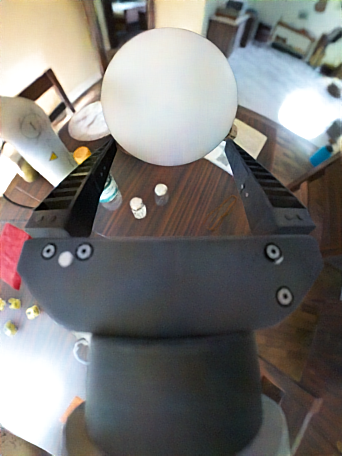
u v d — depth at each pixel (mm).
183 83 77
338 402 492
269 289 52
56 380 302
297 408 217
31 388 281
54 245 59
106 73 87
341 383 542
